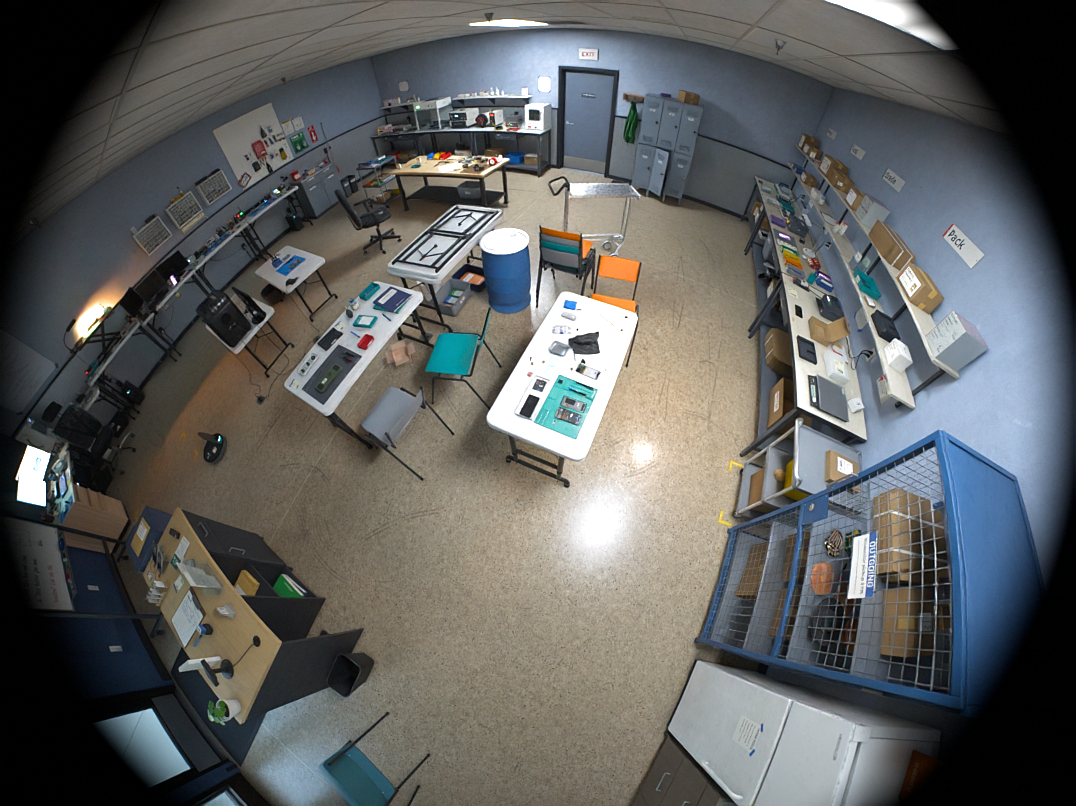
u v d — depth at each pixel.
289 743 1.207
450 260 2.594
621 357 2.073
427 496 2.359
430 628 1.846
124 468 2.314
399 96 4.959
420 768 1.257
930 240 1.063
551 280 3.580
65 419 1.645
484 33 3.475
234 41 0.570
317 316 3.464
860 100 1.662
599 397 1.923
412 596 1.962
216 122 2.557
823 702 0.709
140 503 2.102
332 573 2.007
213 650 0.901
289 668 1.081
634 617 1.867
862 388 1.711
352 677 1.575
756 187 3.979
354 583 1.982
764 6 0.608
